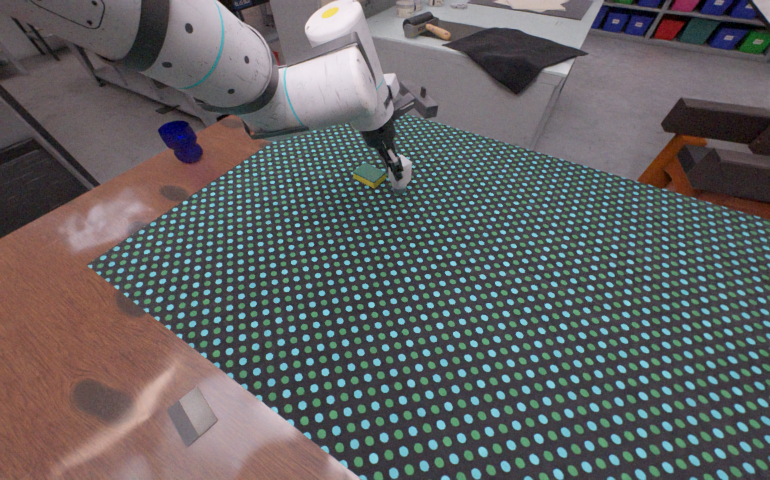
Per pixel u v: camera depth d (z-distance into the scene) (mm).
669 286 633
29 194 1478
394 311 592
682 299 613
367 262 667
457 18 1341
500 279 641
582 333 565
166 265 658
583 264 668
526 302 606
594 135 2382
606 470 434
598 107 2680
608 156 2201
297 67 433
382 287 626
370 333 563
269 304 600
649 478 428
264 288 623
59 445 449
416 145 964
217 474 429
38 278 636
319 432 461
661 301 610
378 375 515
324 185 835
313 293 616
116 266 656
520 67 1007
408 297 612
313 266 659
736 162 938
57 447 448
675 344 553
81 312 587
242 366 523
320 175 863
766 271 659
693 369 525
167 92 2531
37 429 462
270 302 603
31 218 1502
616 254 686
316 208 776
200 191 815
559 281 639
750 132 1177
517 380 511
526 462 439
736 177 967
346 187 830
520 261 672
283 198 799
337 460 439
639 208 784
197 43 273
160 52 257
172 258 671
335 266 660
